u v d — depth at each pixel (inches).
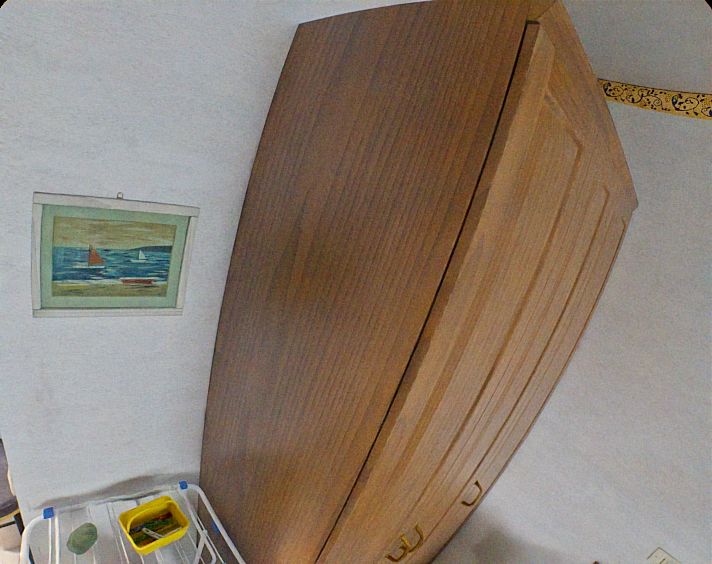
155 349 32.46
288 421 26.52
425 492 30.76
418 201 18.20
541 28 12.96
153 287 29.79
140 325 30.47
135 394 32.67
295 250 25.82
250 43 25.69
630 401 46.00
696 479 37.63
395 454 21.29
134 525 30.80
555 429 55.09
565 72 15.86
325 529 23.54
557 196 21.11
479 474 44.12
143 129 23.74
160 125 24.49
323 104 23.87
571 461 52.27
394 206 19.34
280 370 27.20
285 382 26.72
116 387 30.90
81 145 21.01
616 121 46.72
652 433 42.76
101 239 24.96
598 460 48.77
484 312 20.47
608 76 45.65
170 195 27.66
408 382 18.65
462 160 16.32
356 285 21.37
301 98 25.84
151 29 20.31
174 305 31.90
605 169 26.82
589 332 51.90
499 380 28.57
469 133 15.98
